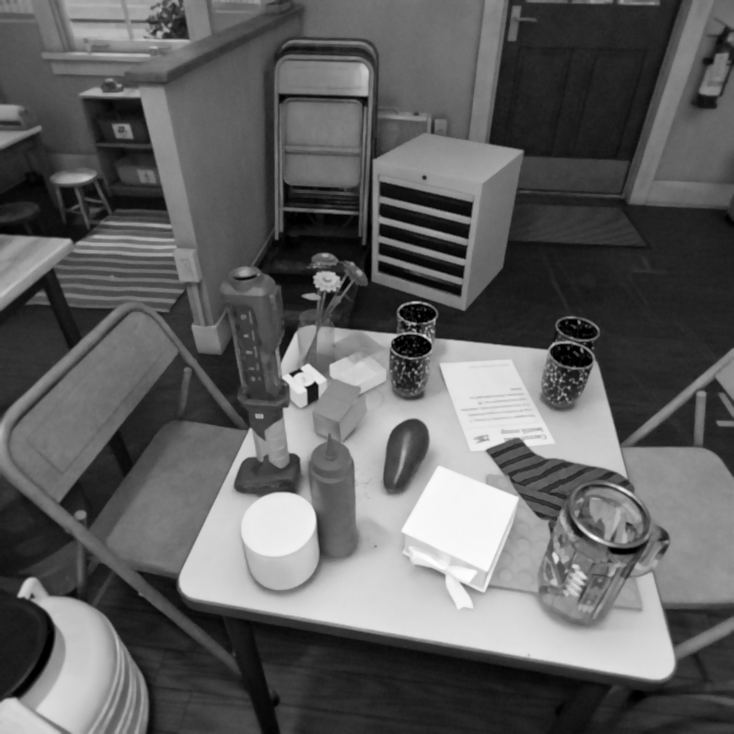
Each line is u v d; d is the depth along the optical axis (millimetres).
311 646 1311
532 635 621
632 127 3316
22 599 950
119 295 2565
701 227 3223
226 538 718
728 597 969
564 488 775
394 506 760
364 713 1199
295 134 2556
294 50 2449
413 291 2590
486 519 671
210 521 739
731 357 1126
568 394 880
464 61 3115
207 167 1956
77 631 997
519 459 825
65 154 3734
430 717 1193
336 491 608
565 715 774
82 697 922
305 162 2592
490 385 964
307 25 3095
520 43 3112
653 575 681
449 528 664
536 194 3620
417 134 3245
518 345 2282
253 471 766
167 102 1628
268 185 2712
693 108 3126
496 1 2904
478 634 621
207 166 1955
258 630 1341
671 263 2864
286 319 2149
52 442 898
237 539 717
